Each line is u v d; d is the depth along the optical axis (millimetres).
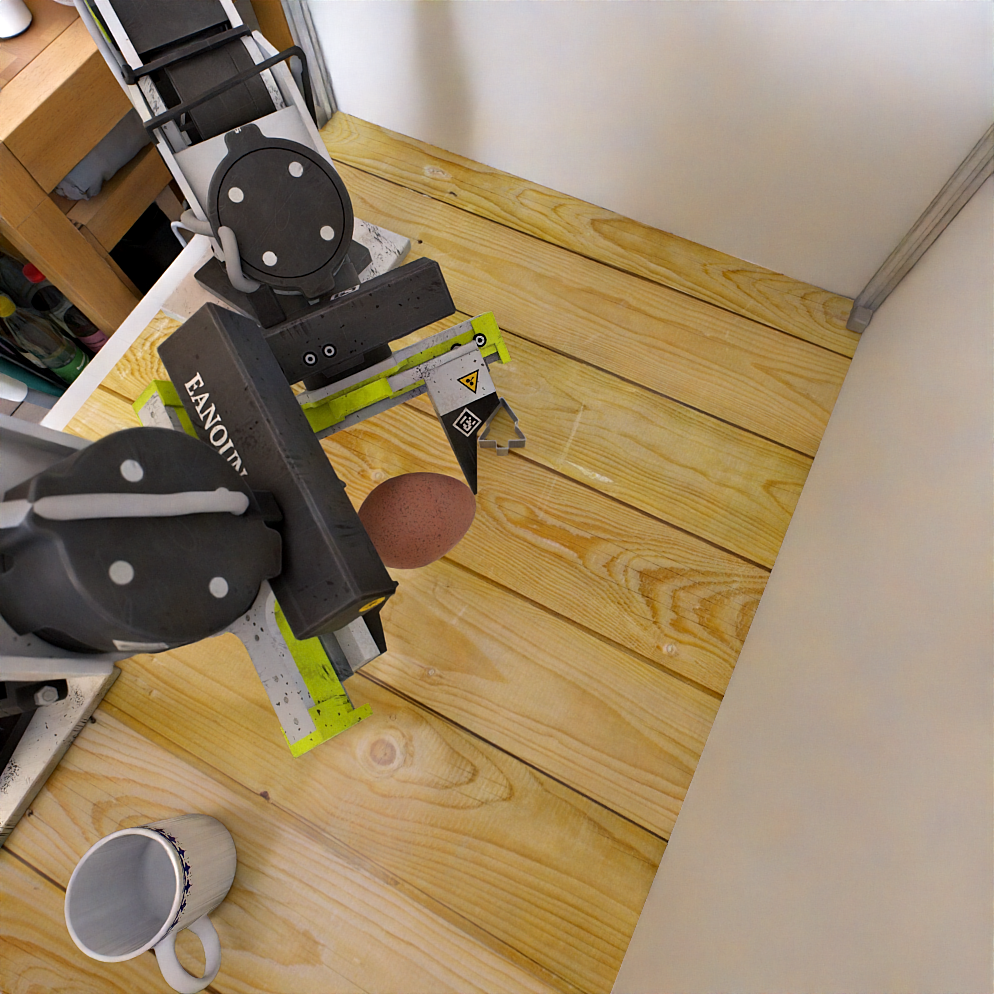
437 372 382
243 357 230
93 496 159
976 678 251
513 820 546
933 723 264
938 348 456
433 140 805
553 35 614
